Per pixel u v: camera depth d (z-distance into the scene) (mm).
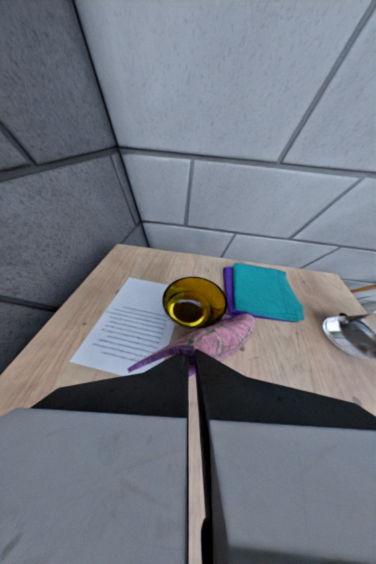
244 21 149
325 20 143
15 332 171
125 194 339
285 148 241
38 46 135
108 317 190
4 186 134
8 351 168
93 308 197
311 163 252
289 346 179
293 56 163
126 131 250
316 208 327
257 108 203
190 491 104
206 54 170
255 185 300
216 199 344
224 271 253
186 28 158
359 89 177
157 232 495
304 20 145
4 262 146
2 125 126
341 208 317
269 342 181
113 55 181
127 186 337
